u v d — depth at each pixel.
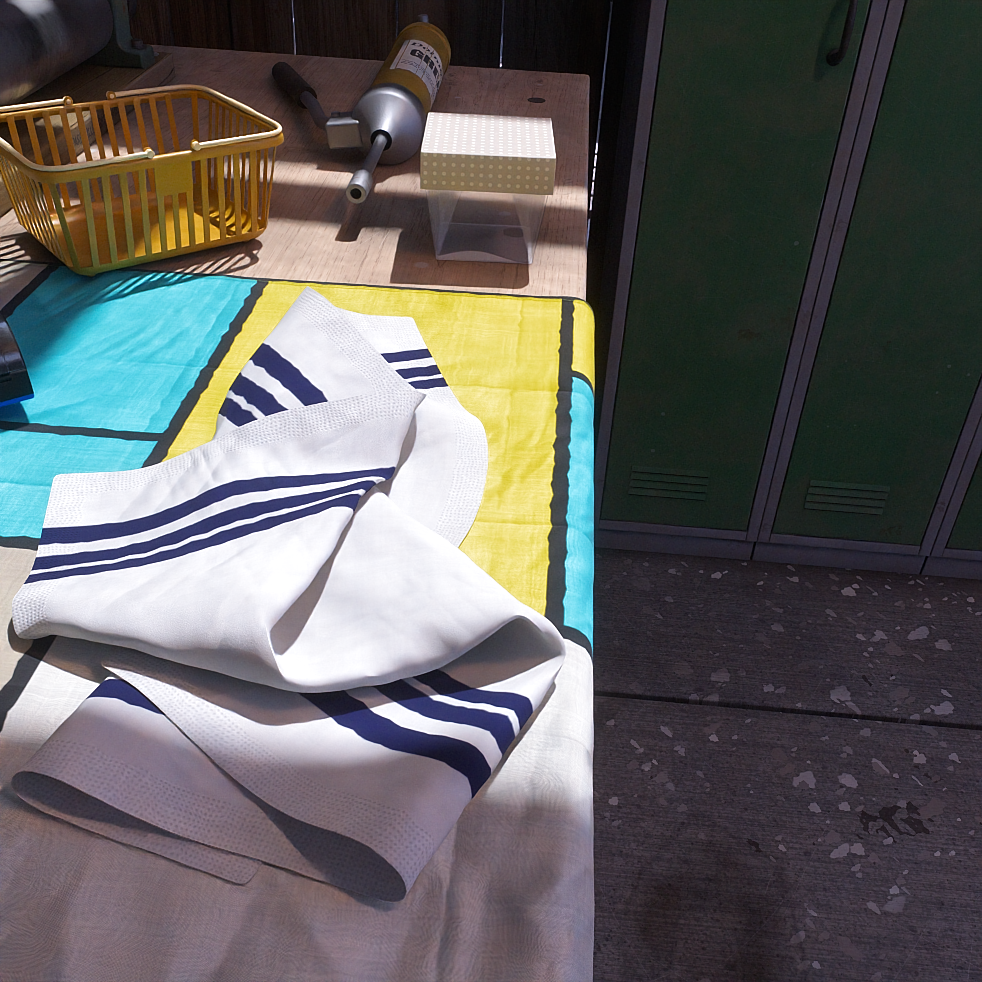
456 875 0.344
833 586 1.838
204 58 1.163
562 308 0.688
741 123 1.440
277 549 0.427
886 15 1.350
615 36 1.895
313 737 0.384
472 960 0.320
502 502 0.512
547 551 0.481
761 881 1.352
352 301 0.686
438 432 0.541
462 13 1.893
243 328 0.648
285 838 0.350
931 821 1.441
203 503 0.476
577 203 0.852
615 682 1.626
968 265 1.531
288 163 0.898
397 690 0.405
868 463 1.738
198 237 0.751
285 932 0.325
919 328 1.593
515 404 0.588
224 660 0.389
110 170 0.644
